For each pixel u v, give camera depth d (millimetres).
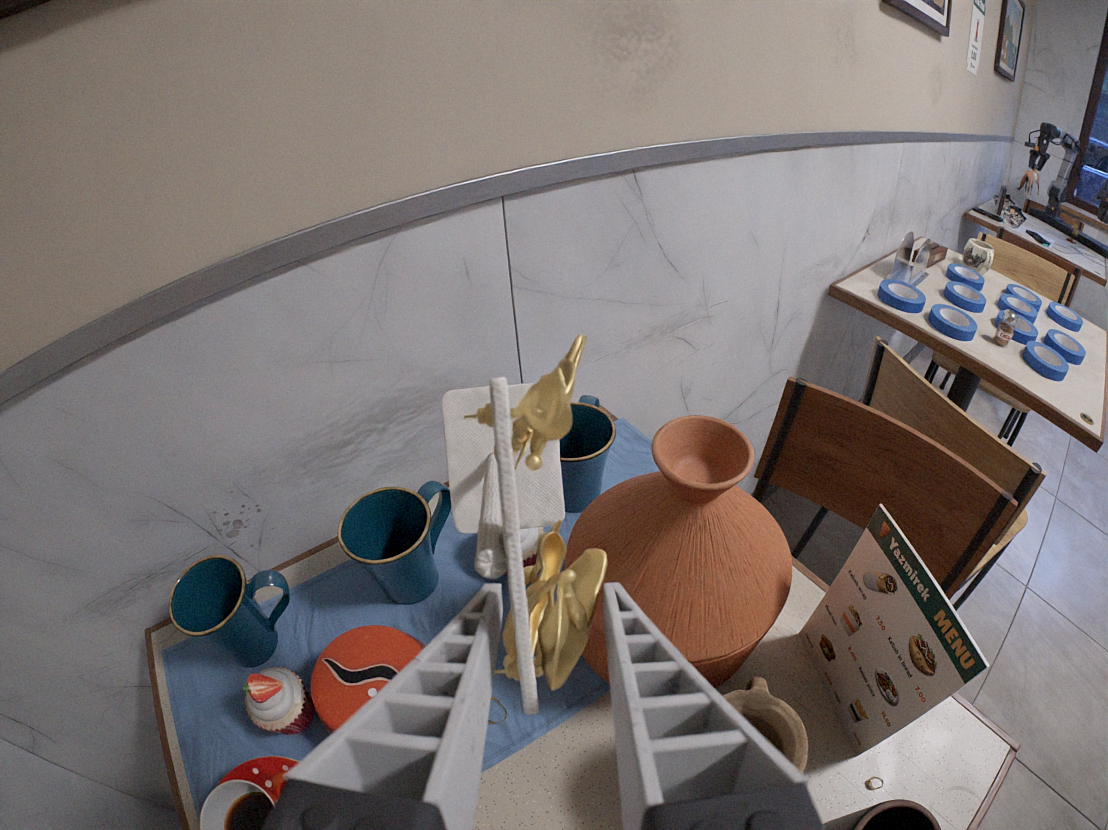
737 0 535
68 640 408
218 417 444
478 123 457
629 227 645
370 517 512
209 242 364
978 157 1566
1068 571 1106
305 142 372
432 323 549
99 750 494
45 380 309
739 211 762
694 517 354
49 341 299
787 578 385
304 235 409
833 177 888
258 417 473
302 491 549
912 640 289
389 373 547
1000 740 312
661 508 367
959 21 948
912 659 287
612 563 382
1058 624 982
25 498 327
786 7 586
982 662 219
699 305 820
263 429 483
